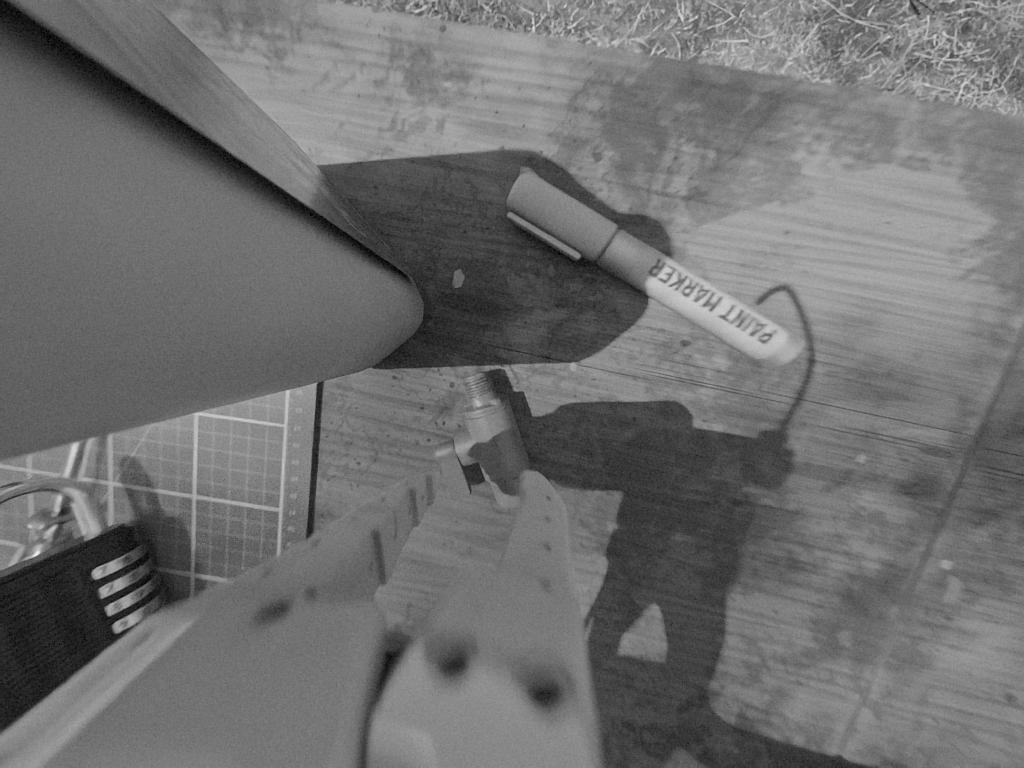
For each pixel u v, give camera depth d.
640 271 0.126
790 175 0.133
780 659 0.156
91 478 0.168
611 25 0.881
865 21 0.838
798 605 0.152
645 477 0.151
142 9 0.057
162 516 0.168
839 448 0.143
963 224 0.130
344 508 0.164
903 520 0.145
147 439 0.164
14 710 0.122
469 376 0.142
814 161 0.132
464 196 0.143
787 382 0.142
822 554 0.149
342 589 0.061
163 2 0.143
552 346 0.147
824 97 0.129
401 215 0.146
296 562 0.062
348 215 0.094
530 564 0.060
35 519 0.154
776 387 0.142
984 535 0.143
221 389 0.059
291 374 0.078
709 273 0.139
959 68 0.835
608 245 0.126
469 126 0.139
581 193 0.139
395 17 0.137
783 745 0.161
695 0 0.860
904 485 0.143
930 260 0.132
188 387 0.050
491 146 0.140
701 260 0.139
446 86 0.138
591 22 0.883
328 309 0.065
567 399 0.149
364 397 0.156
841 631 0.152
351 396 0.157
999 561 0.144
